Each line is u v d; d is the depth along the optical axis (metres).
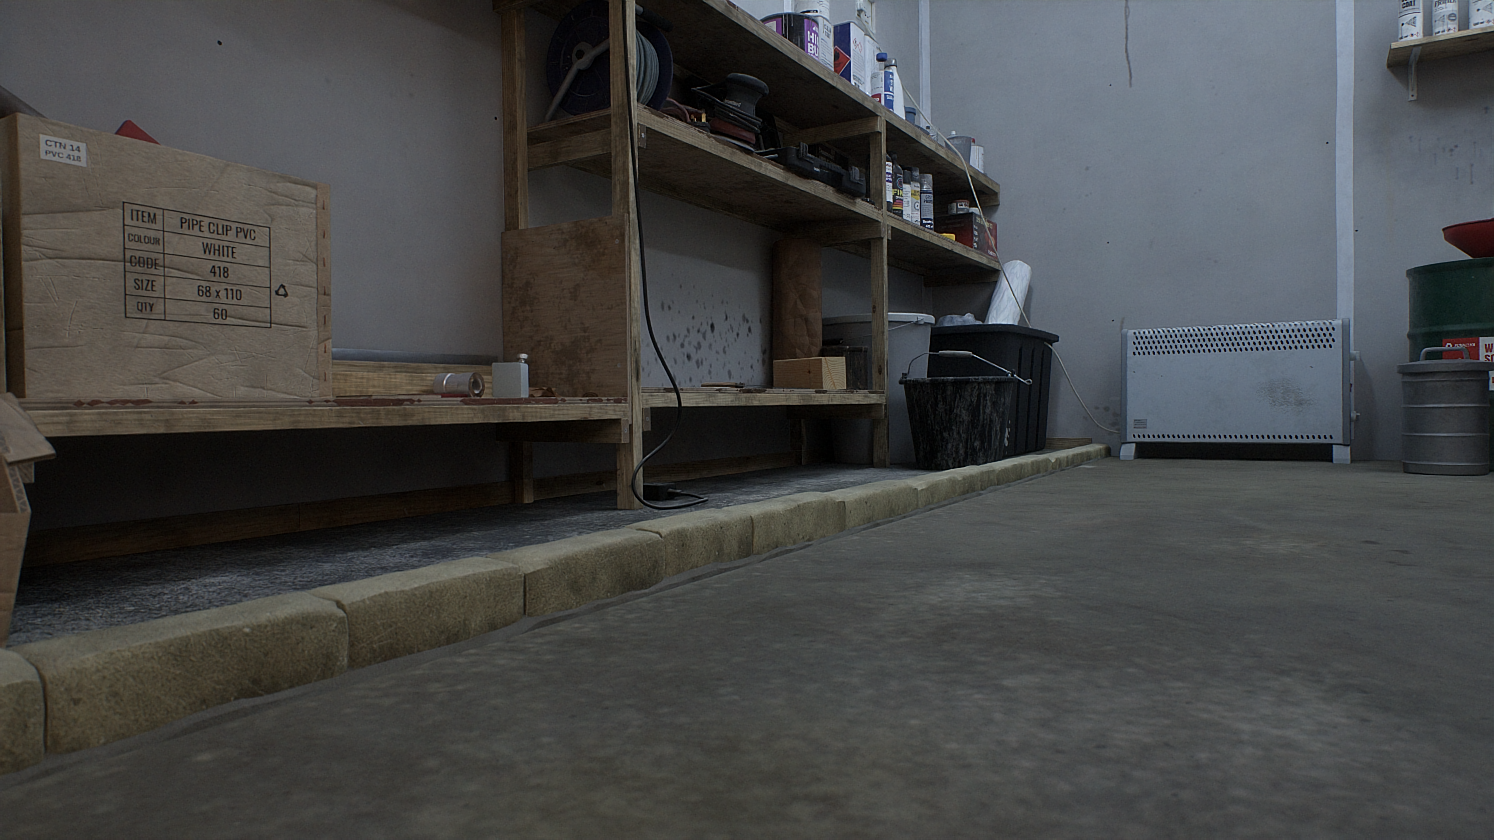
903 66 3.760
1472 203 2.990
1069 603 0.996
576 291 1.777
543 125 1.865
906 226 2.905
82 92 1.243
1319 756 0.563
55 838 0.479
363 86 1.612
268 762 0.578
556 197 2.024
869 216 2.661
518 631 0.895
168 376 1.052
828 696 0.692
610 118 1.803
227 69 1.409
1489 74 2.961
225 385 1.106
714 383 2.434
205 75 1.381
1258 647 0.810
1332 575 1.130
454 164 1.783
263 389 1.145
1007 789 0.522
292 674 0.701
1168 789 0.519
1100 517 1.718
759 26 2.131
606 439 1.718
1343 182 3.170
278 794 0.530
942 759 0.567
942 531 1.563
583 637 0.880
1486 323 2.607
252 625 0.676
